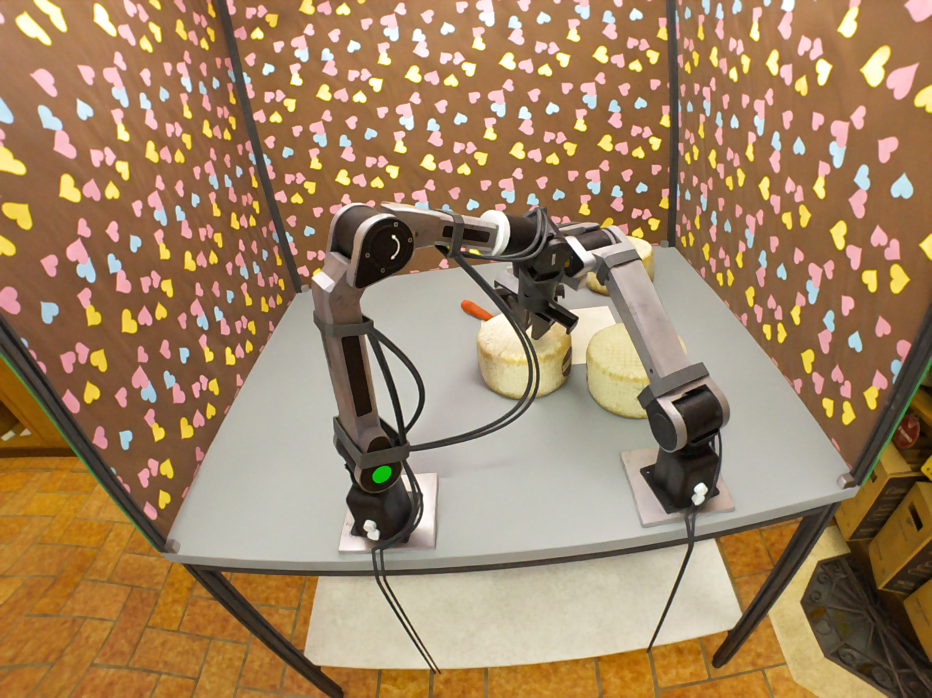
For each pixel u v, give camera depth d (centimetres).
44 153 49.6
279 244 131.0
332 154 119.2
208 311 92.6
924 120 41.6
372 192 125.7
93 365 58.0
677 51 101.6
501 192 126.3
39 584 148.5
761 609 83.6
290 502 73.9
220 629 133.2
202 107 89.8
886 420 51.0
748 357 88.1
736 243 94.9
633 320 61.6
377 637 109.0
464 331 109.7
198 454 83.2
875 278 52.9
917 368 45.6
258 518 71.6
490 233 56.6
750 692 98.5
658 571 113.8
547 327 77.4
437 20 100.3
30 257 47.4
